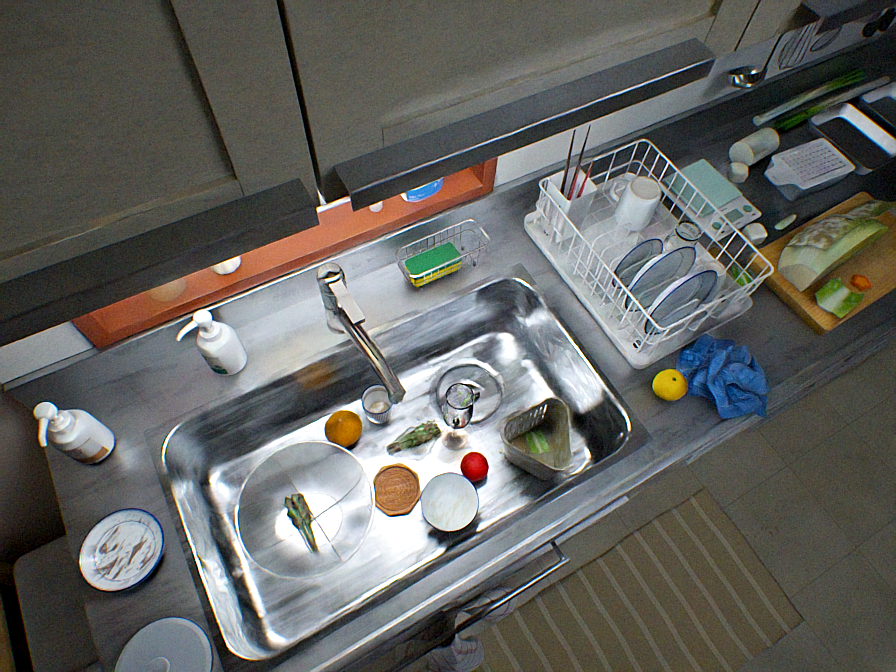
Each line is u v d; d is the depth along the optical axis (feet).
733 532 6.045
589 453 4.103
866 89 5.189
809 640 5.609
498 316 4.430
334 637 2.924
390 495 3.870
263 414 3.808
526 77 1.741
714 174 4.512
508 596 3.362
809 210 4.518
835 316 3.944
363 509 3.846
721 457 6.462
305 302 3.864
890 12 4.515
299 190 1.560
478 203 4.010
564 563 3.470
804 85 5.122
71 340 3.168
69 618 4.034
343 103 1.466
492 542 3.188
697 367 3.677
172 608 2.947
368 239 3.749
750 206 4.414
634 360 3.682
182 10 1.112
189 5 1.112
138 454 3.315
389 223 3.730
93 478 3.236
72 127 1.204
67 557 4.220
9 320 1.331
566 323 3.894
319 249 3.586
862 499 6.317
